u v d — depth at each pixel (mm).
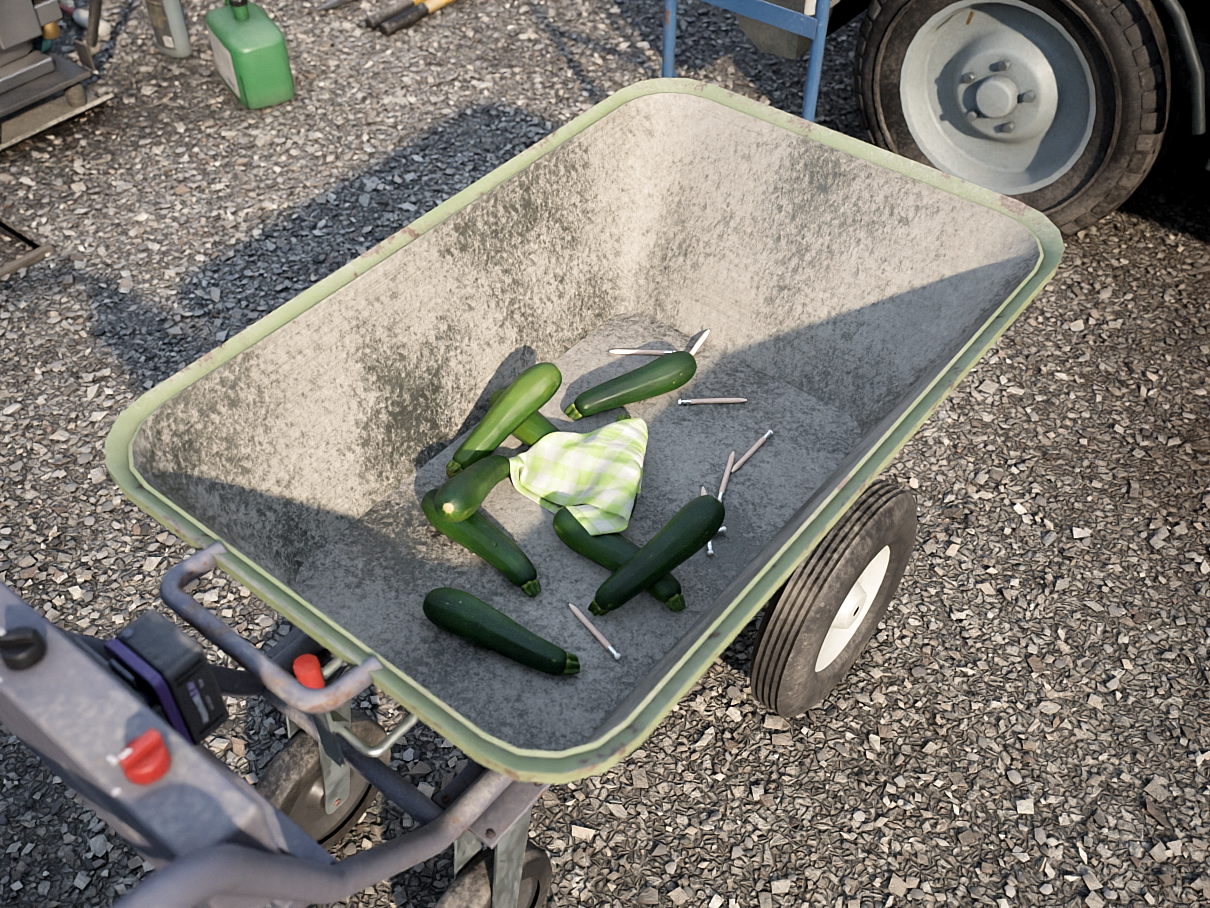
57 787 1782
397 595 1463
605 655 1402
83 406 2352
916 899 1664
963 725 1852
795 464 1616
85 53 3012
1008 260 1580
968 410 2341
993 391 2377
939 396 1342
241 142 3013
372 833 1731
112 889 1672
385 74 3247
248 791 1087
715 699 1889
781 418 1678
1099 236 2741
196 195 2858
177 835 806
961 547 2105
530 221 1694
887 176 1674
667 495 1577
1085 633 1972
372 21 3407
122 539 2116
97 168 2936
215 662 1933
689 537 1394
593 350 1778
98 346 2478
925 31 2510
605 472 1529
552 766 1026
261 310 2552
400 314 1556
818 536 1203
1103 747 1828
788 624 1623
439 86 3213
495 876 1393
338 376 1501
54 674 895
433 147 3003
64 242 2730
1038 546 2107
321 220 2786
